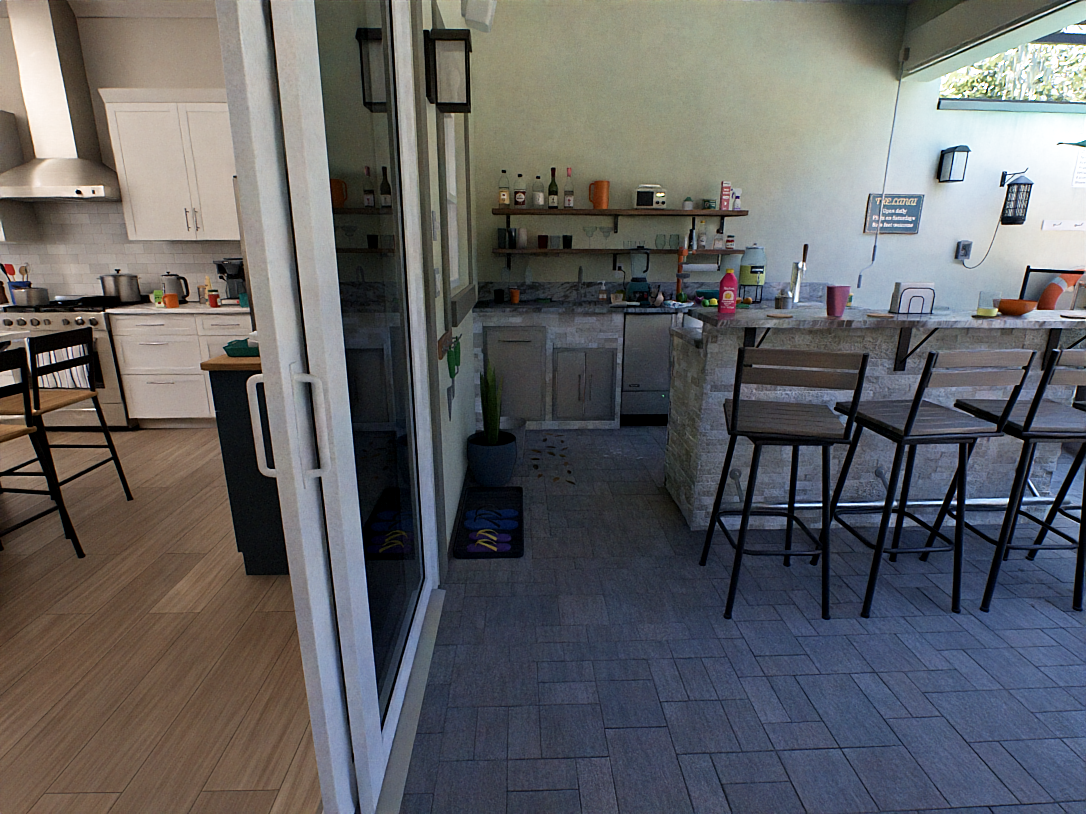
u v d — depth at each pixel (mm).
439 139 2335
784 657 1925
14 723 1631
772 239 4609
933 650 1953
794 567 2470
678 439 3014
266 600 2226
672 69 4238
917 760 1529
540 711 1699
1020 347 2602
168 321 4033
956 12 3571
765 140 4399
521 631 2056
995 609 2176
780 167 4458
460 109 2127
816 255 4657
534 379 4219
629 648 1969
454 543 2593
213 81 4146
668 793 1440
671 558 2542
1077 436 1962
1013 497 2080
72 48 3957
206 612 2149
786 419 2048
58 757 1524
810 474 2734
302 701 1729
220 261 4137
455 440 2954
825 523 2053
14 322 3943
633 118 4323
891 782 1466
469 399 3795
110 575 2384
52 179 3879
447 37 2002
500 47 4157
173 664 1877
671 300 4444
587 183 4440
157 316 4015
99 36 4036
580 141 4354
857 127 4396
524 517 2927
